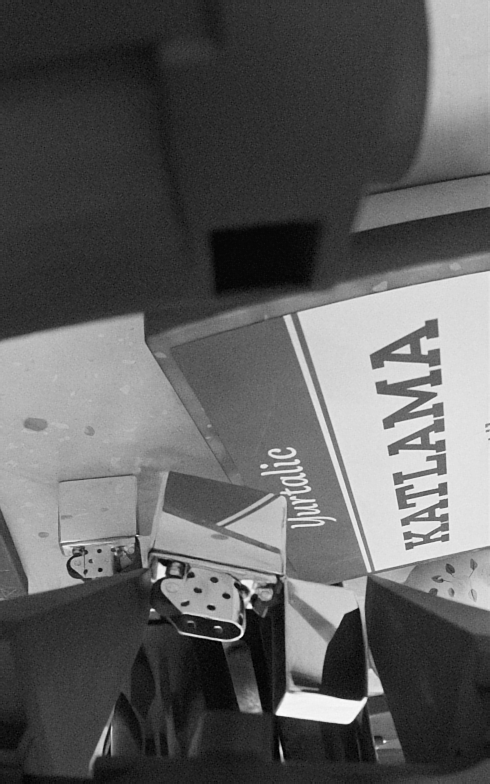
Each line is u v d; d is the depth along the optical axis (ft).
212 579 0.612
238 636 0.595
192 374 0.663
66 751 0.443
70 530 1.004
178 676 1.288
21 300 0.185
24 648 0.370
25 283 0.177
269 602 0.612
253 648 1.619
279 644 0.622
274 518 0.661
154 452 1.012
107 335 0.766
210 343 0.625
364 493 0.945
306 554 1.097
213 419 0.739
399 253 0.576
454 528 1.089
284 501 0.682
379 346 0.665
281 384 0.701
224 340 0.625
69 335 0.752
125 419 0.925
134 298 0.202
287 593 0.607
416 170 0.602
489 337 0.669
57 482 1.034
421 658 0.459
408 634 0.483
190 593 0.582
